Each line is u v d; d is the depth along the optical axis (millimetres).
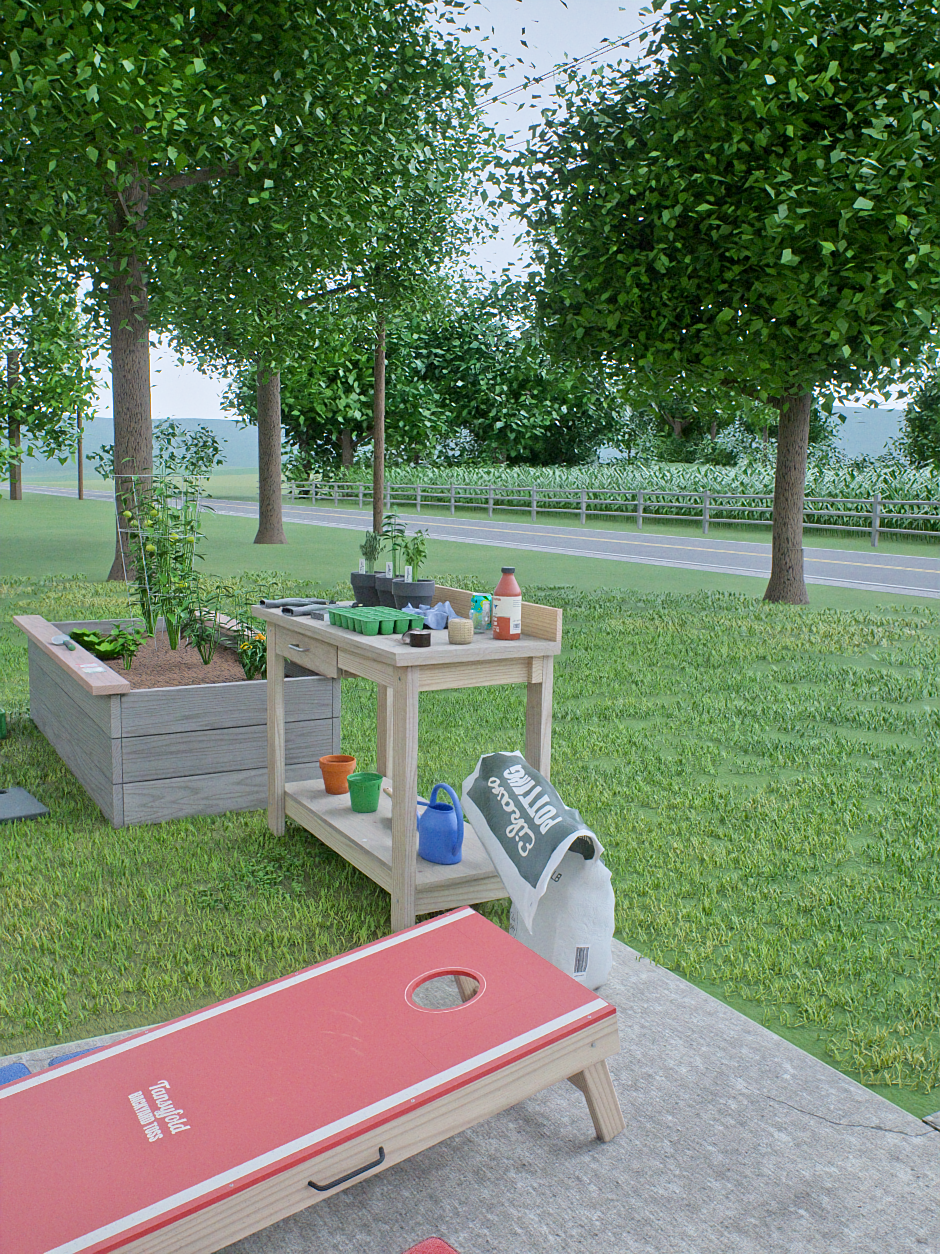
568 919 2863
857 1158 2209
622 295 12050
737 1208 2050
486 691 7093
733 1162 2195
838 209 9541
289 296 15212
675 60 10929
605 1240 1958
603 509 43736
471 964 2436
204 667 5197
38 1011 2762
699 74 10789
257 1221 1850
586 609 11616
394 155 14907
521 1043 2118
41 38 8791
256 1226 1850
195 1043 2270
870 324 11256
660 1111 2377
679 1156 2214
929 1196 2085
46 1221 1795
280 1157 1883
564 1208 2046
